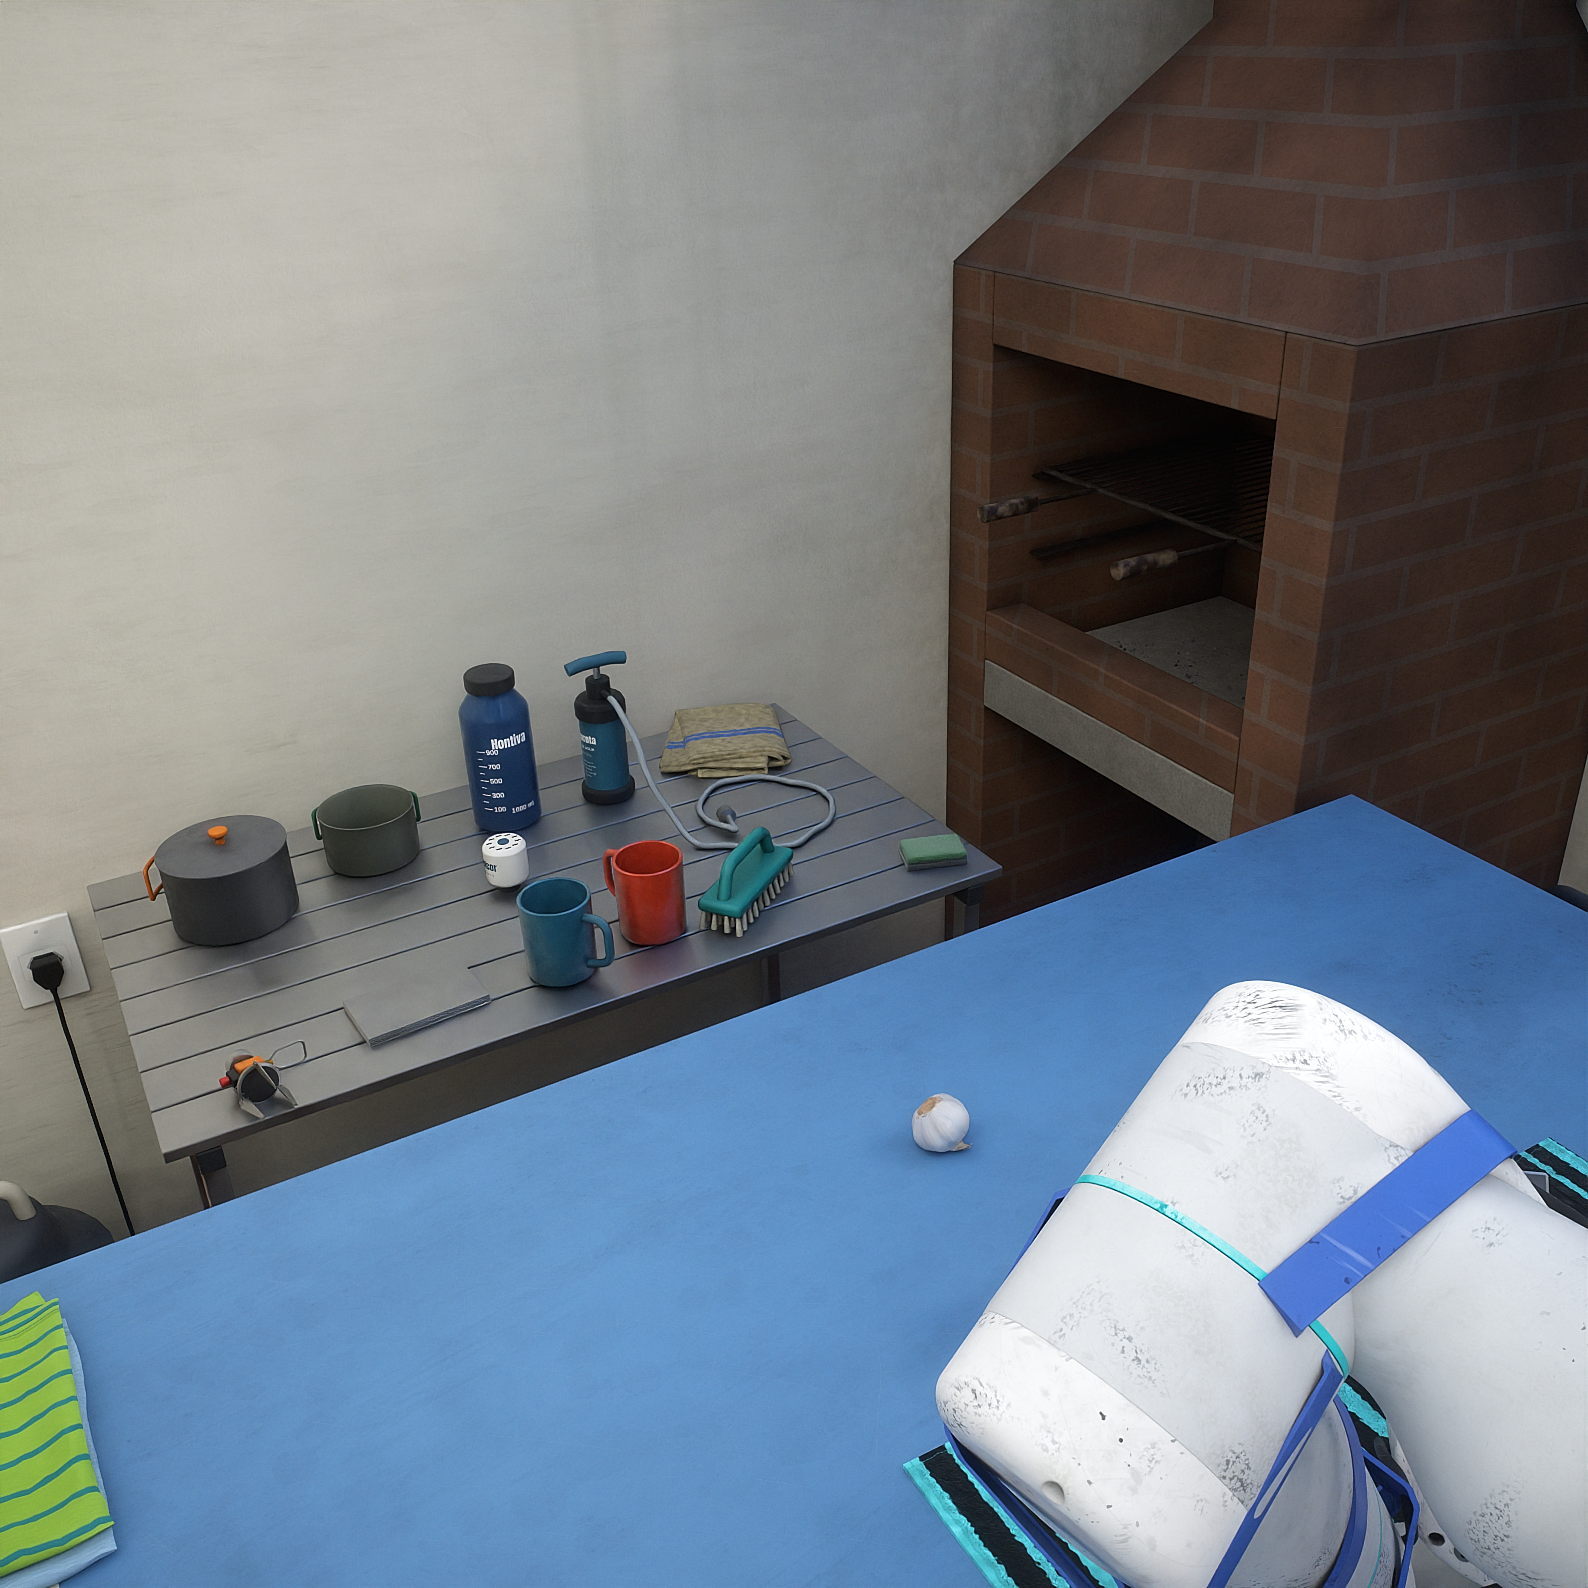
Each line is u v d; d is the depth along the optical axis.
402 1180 1.292
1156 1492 0.425
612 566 2.096
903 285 2.147
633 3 1.816
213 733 1.914
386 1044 1.570
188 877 1.703
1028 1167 1.277
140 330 1.694
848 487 2.235
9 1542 0.960
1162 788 2.054
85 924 1.930
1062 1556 0.476
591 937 1.646
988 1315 0.478
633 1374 1.101
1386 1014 1.445
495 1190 1.277
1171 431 2.362
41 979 1.893
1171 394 2.332
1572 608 1.965
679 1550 0.975
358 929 1.770
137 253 1.663
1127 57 2.180
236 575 1.851
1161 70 1.992
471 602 2.015
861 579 2.312
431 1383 1.100
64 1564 0.966
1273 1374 0.440
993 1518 0.982
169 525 1.790
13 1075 1.962
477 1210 1.257
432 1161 1.312
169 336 1.711
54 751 1.827
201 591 1.838
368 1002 1.619
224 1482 1.033
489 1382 1.099
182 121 1.634
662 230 1.943
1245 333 1.716
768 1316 1.144
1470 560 1.822
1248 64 1.874
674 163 1.917
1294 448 1.696
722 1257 1.199
